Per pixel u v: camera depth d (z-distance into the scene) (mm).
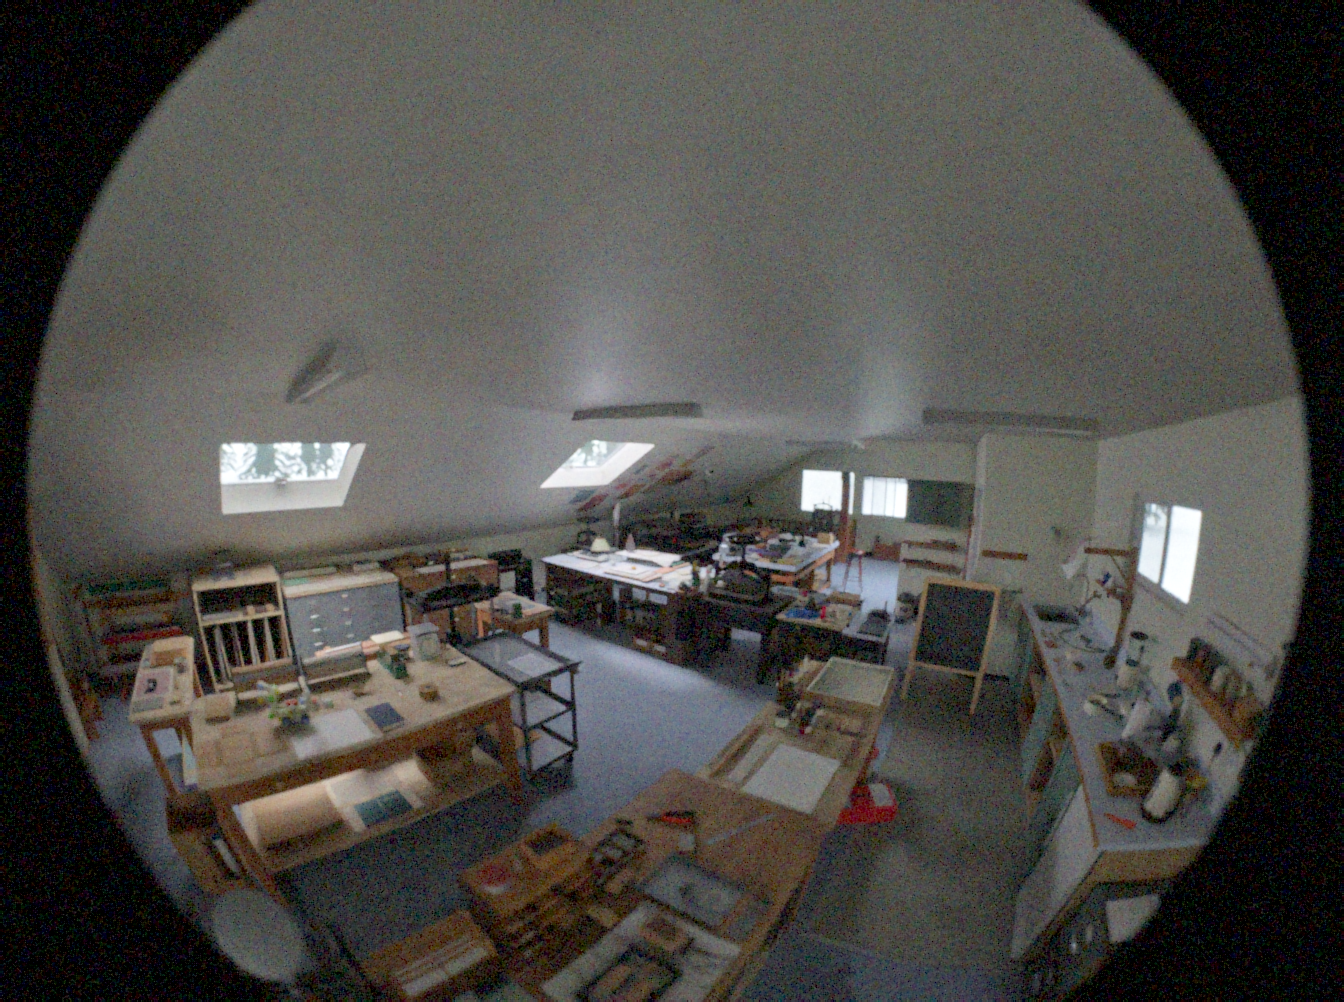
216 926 231
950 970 951
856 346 1376
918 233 599
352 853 1569
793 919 1459
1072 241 463
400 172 449
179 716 1178
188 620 2772
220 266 535
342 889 1293
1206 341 536
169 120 150
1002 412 2378
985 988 763
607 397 3010
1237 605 807
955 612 3558
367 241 628
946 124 329
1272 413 596
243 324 885
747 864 1146
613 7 233
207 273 538
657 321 1257
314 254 623
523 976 662
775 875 1085
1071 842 982
